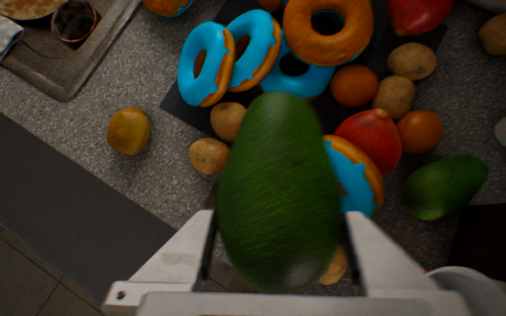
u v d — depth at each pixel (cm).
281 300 9.0
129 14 45.4
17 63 45.4
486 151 38.7
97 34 45.4
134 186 41.1
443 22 42.1
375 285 11.6
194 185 40.6
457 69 40.8
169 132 42.1
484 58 40.8
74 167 138.0
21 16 65.3
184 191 40.5
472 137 39.1
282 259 12.5
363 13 35.0
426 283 11.5
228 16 44.4
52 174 138.2
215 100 37.0
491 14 41.9
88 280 128.4
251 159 13.2
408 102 36.2
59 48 65.2
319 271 13.4
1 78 45.5
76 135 43.0
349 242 13.4
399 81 36.4
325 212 12.8
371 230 13.8
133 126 38.3
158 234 130.0
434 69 41.1
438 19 37.0
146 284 11.9
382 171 33.6
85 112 43.6
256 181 12.7
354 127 33.4
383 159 32.7
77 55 45.0
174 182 40.8
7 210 136.6
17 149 141.6
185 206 40.2
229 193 13.4
